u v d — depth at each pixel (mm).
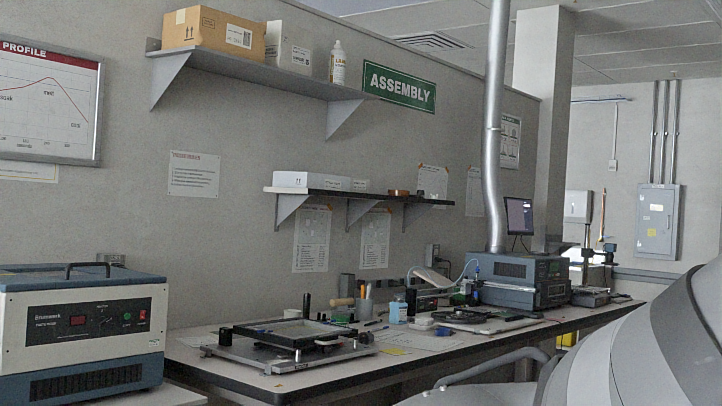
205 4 2267
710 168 6190
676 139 6385
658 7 4310
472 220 3773
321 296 2799
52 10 1861
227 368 1752
